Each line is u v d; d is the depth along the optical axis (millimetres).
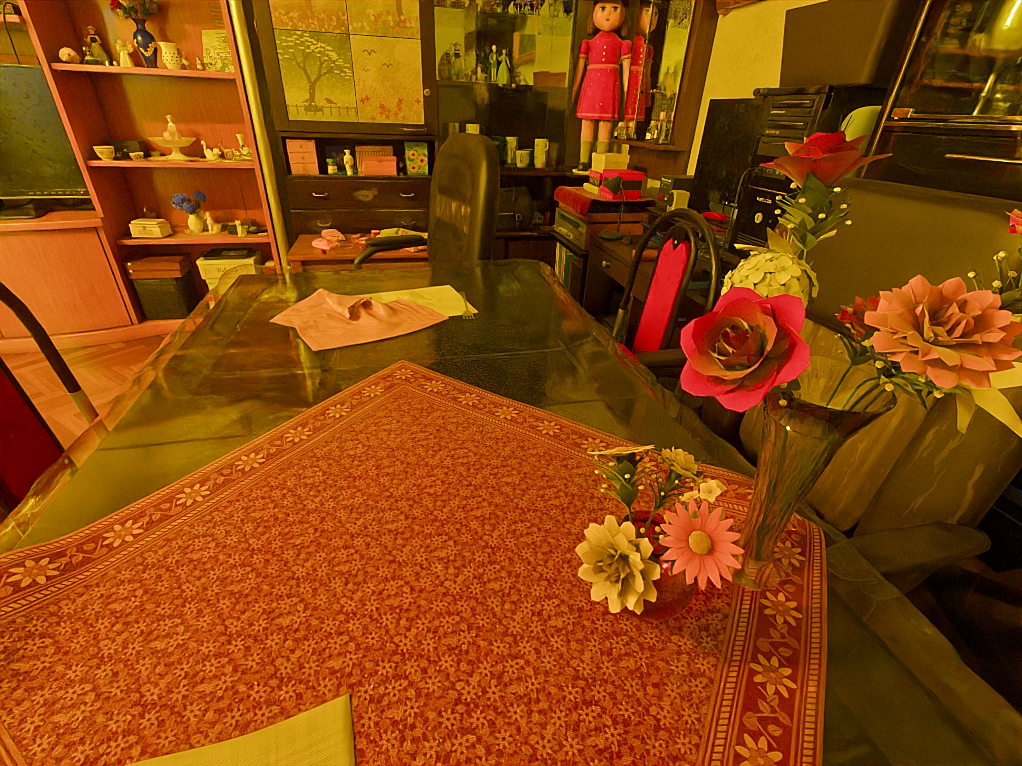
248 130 2355
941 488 672
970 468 641
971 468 640
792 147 380
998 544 821
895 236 727
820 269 847
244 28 2124
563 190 2526
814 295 349
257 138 2334
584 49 2541
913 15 921
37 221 2243
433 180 1900
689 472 437
